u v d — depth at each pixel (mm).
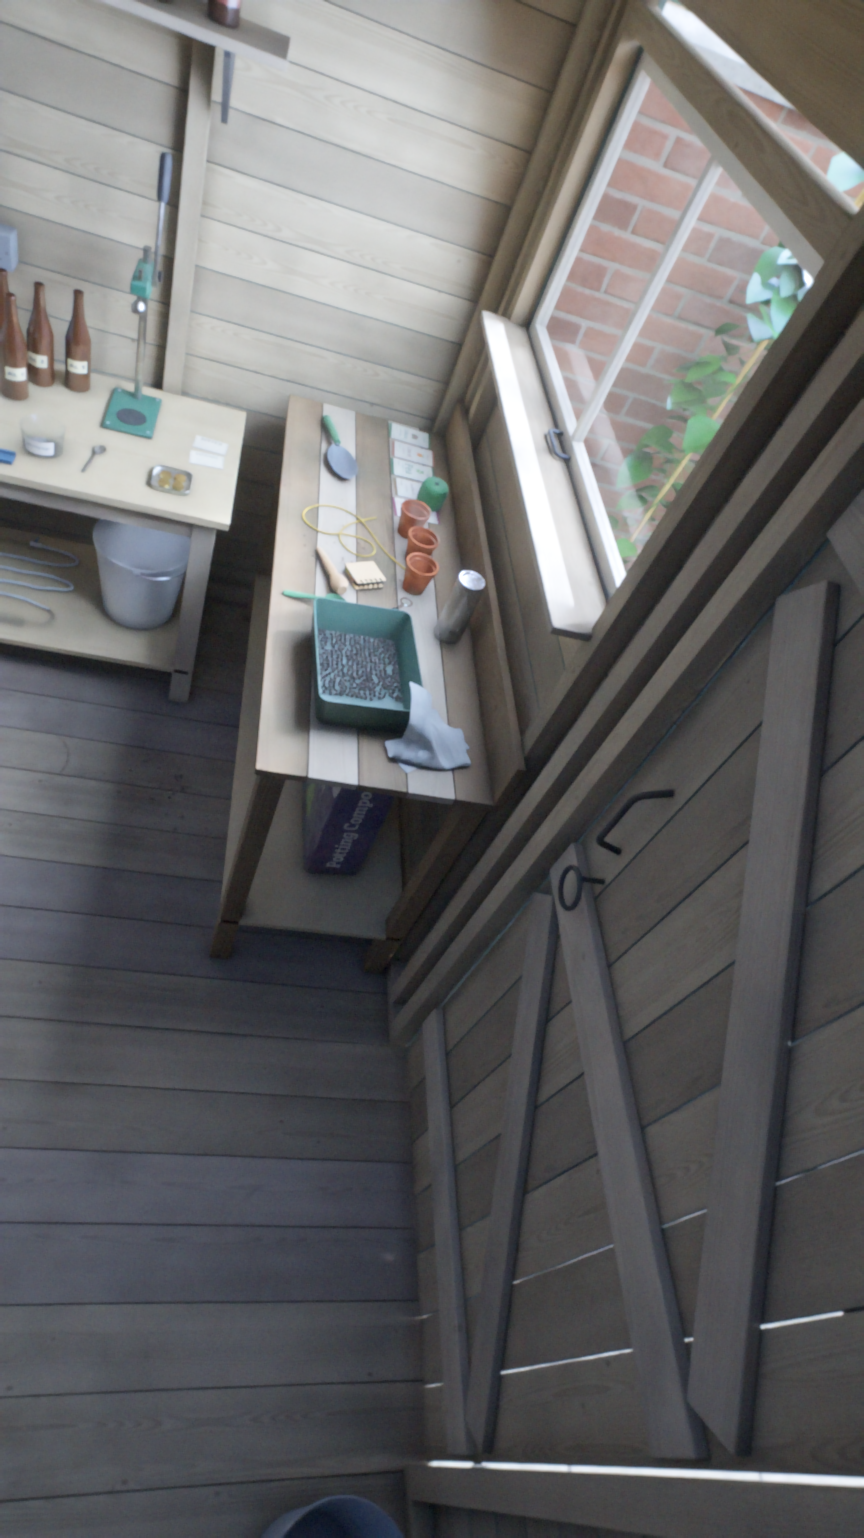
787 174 1104
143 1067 1994
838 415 972
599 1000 1283
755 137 1193
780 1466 854
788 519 991
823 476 945
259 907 2102
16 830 2265
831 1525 735
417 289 2297
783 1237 892
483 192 2124
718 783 1121
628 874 1302
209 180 2078
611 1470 1790
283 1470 1623
